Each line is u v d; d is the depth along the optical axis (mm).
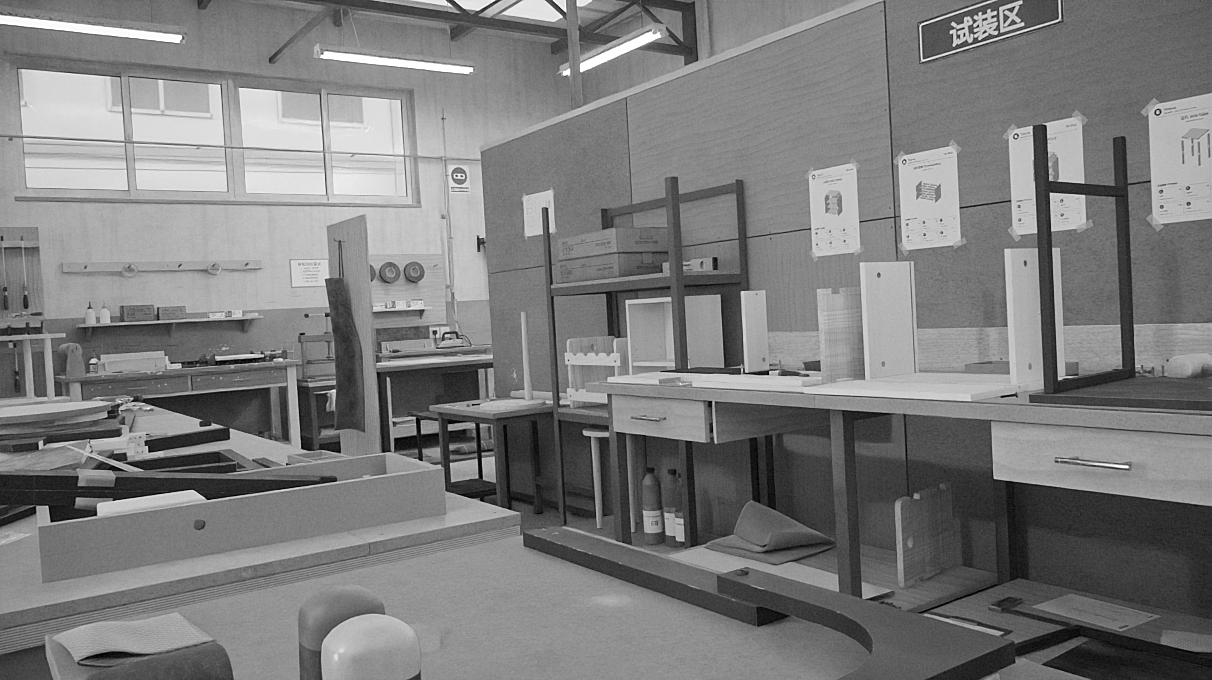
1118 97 2416
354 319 5182
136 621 1006
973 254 2786
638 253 3759
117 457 2184
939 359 2867
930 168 2887
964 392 1961
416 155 8035
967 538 2863
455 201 8331
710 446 3820
